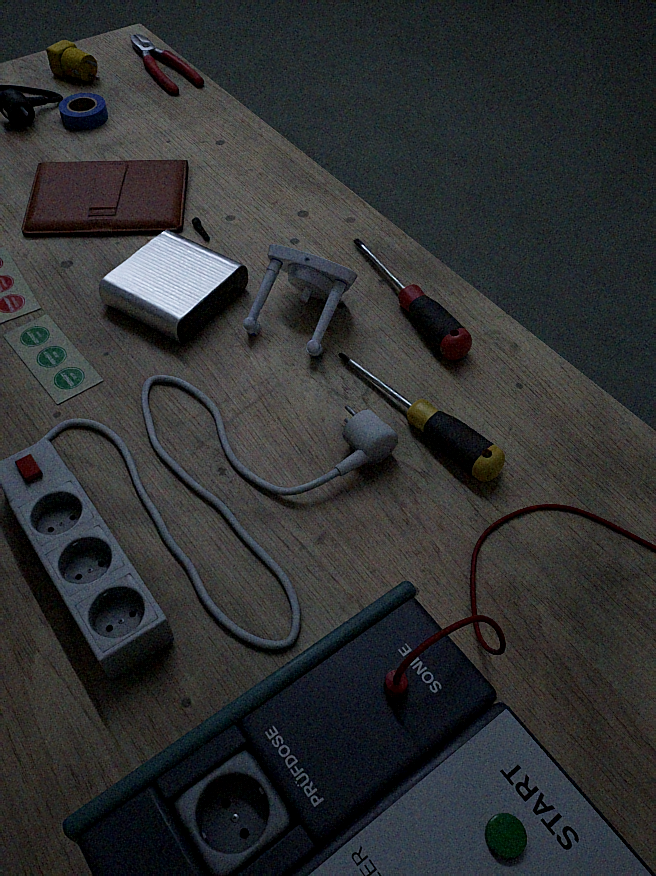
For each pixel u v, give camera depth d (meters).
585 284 2.183
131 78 1.086
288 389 0.727
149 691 0.547
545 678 0.558
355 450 0.660
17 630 0.574
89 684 0.550
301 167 0.956
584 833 0.400
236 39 3.072
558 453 0.685
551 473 0.671
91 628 0.532
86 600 0.545
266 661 0.562
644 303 2.138
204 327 0.777
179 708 0.540
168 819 0.402
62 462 0.621
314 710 0.437
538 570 0.612
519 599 0.596
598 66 2.981
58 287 0.811
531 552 0.622
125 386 0.726
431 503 0.650
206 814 0.419
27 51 2.982
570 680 0.557
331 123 2.693
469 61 2.989
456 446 0.656
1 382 0.727
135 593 0.554
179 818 0.404
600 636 0.578
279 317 0.788
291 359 0.751
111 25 3.130
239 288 0.800
